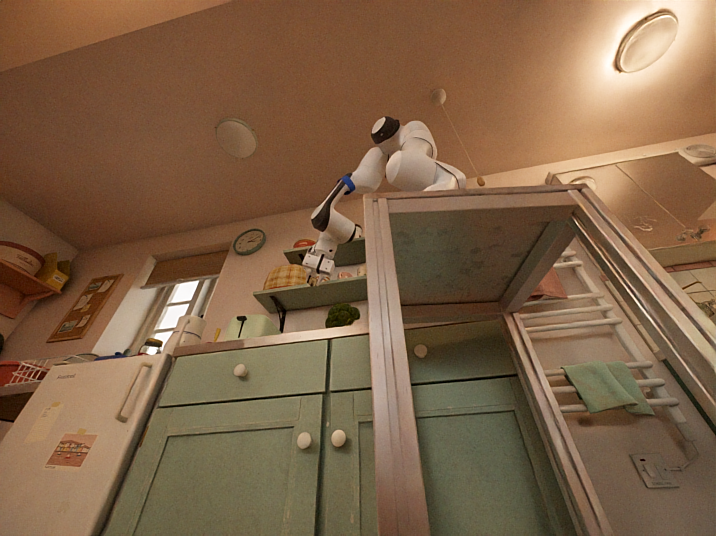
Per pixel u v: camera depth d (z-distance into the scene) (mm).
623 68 1455
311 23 1306
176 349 964
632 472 902
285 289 1419
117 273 2118
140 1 1282
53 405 918
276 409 769
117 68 1419
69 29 1340
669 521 823
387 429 259
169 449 769
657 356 1075
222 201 2068
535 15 1307
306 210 2130
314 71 1453
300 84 1497
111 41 1336
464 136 1742
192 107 1569
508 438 633
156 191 1986
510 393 680
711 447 901
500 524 552
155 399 907
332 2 1253
